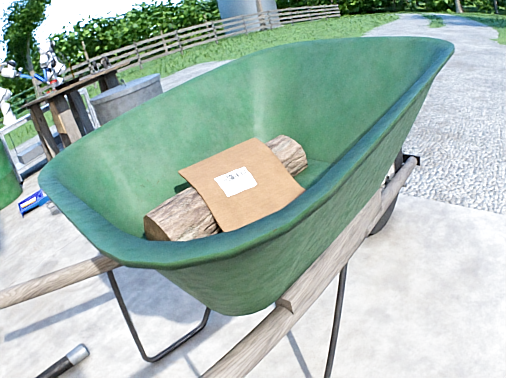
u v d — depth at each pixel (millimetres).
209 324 973
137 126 774
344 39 885
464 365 609
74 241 1620
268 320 470
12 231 1952
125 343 954
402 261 998
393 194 890
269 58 1006
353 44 847
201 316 1009
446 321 745
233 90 942
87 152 695
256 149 772
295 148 803
